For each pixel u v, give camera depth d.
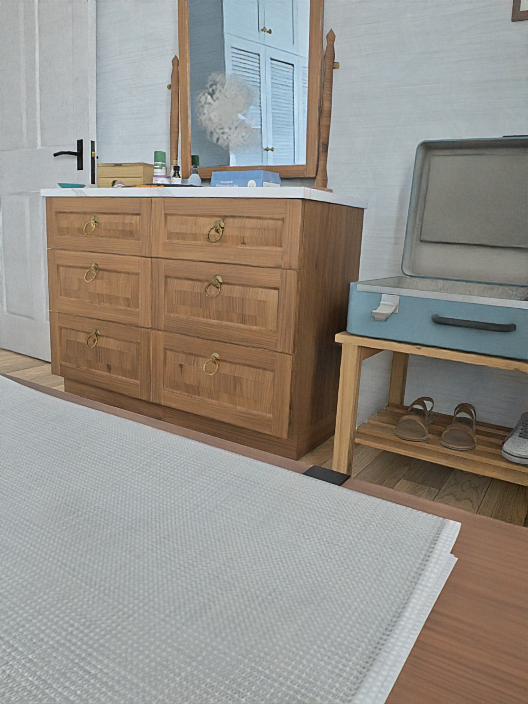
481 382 1.769
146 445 0.463
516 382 1.711
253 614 0.275
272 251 1.559
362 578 0.308
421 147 1.685
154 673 0.235
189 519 0.366
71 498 0.386
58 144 2.474
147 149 2.369
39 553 0.317
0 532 0.335
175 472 0.424
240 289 1.648
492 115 1.623
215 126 2.046
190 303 1.756
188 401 1.828
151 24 2.249
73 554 0.318
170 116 2.125
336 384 1.902
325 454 1.792
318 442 1.854
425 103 1.721
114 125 2.451
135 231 1.838
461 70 1.647
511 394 1.724
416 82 1.725
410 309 1.283
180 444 0.467
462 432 1.517
